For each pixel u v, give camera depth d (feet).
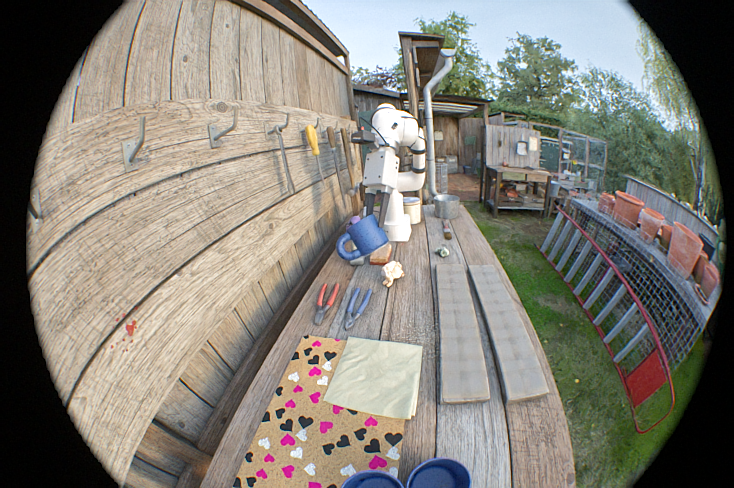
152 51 0.467
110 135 0.275
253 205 1.324
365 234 1.634
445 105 15.789
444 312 1.639
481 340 1.407
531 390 0.883
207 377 1.347
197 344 0.791
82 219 0.216
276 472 0.635
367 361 1.360
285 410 1.027
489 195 11.113
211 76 1.240
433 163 4.659
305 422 0.964
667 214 3.050
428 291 2.008
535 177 8.830
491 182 11.094
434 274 2.241
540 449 0.565
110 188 0.346
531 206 9.636
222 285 1.036
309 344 1.538
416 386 1.150
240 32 1.318
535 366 1.019
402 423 0.946
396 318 1.747
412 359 1.336
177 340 0.671
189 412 0.994
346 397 1.117
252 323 2.139
